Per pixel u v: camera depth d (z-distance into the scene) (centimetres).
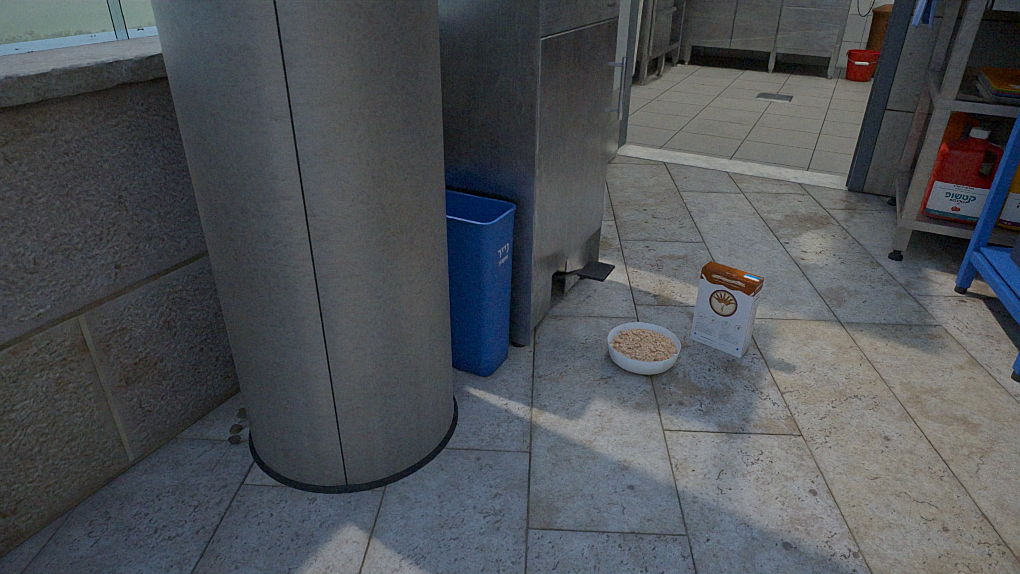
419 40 90.1
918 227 194.9
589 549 104.8
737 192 254.8
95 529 106.4
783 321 168.7
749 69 502.0
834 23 453.3
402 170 94.3
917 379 147.0
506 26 121.9
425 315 108.9
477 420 132.4
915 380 146.7
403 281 101.9
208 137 87.2
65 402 105.2
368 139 88.6
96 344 107.8
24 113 90.3
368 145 88.9
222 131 85.6
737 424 132.5
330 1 78.7
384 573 100.2
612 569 101.5
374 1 81.8
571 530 108.5
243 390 113.7
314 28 79.4
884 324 168.2
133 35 119.2
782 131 338.5
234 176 88.4
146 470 118.4
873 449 126.4
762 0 467.4
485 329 138.5
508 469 120.3
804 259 202.0
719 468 121.3
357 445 111.0
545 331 162.7
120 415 114.9
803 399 140.0
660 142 315.9
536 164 132.2
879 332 164.7
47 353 100.8
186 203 117.1
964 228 190.0
